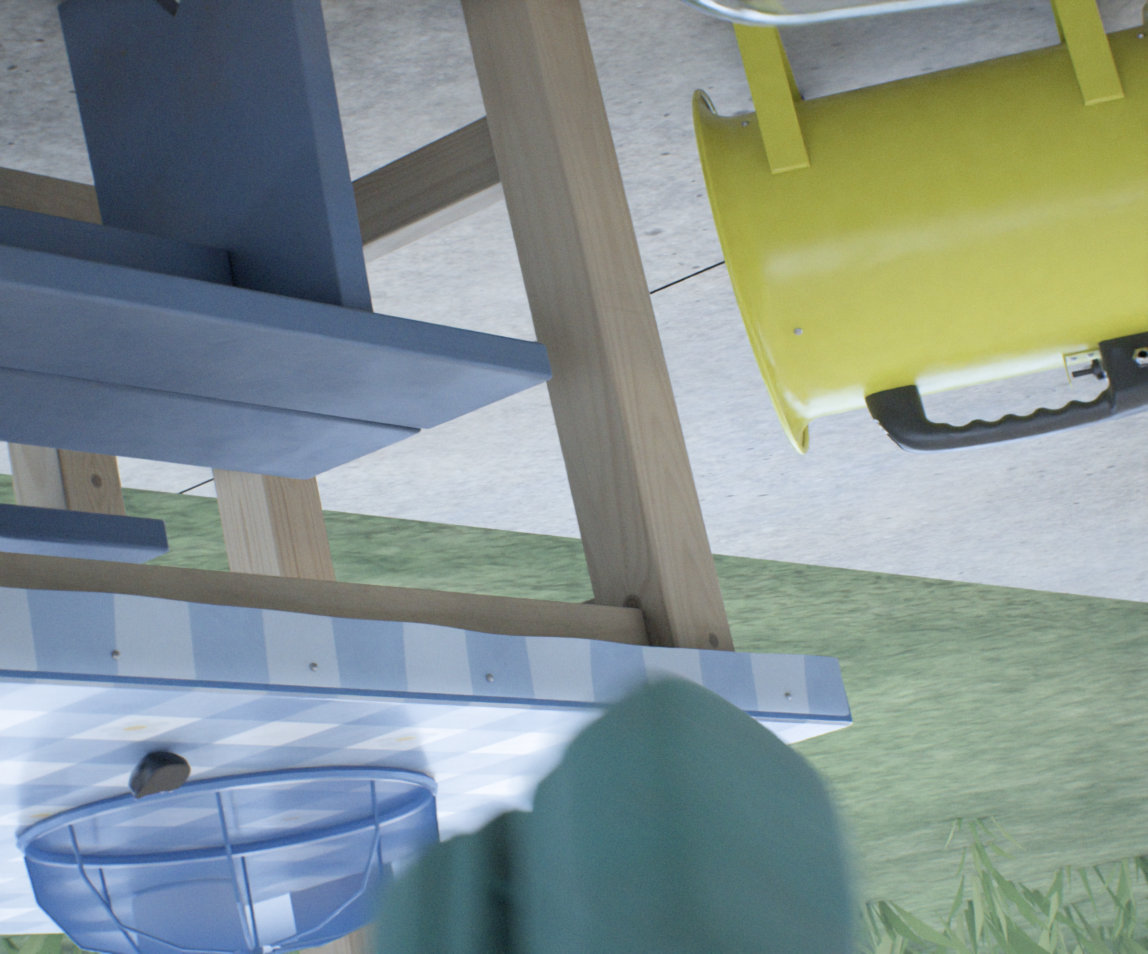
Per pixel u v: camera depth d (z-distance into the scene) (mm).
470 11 2571
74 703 1883
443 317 3393
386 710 2052
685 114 2930
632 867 164
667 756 173
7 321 2026
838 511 4530
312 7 2324
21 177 2510
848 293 2587
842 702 2385
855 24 2785
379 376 2265
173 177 2370
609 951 158
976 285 2578
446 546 4364
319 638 1994
